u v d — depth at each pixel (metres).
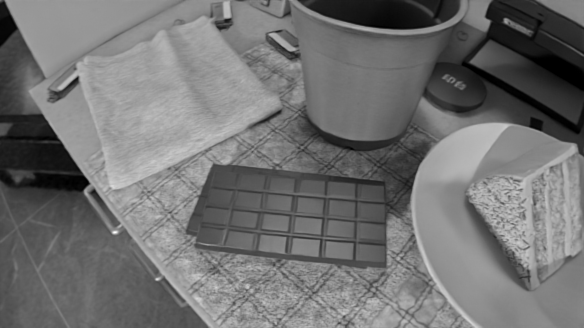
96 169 0.383
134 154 0.373
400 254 0.313
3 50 1.182
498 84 0.448
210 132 0.386
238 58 0.473
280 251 0.278
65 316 1.008
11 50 1.173
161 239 0.330
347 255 0.274
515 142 0.336
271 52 0.497
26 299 1.036
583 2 0.388
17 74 1.064
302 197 0.307
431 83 0.433
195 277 0.307
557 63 0.443
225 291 0.299
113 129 0.405
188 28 0.539
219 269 0.311
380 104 0.320
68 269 1.107
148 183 0.369
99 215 0.467
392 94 0.310
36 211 1.249
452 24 0.252
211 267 0.312
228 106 0.417
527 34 0.408
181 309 1.031
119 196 0.360
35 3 0.426
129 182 0.361
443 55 0.496
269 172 0.333
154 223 0.340
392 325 0.276
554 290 0.270
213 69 0.464
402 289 0.294
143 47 0.517
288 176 0.330
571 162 0.254
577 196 0.264
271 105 0.409
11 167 1.180
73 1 0.469
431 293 0.290
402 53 0.266
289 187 0.313
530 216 0.253
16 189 1.316
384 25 0.388
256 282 0.303
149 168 0.366
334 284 0.300
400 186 0.357
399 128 0.364
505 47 0.492
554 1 0.421
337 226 0.289
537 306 0.262
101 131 0.402
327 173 0.370
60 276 1.091
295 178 0.319
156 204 0.353
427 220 0.290
